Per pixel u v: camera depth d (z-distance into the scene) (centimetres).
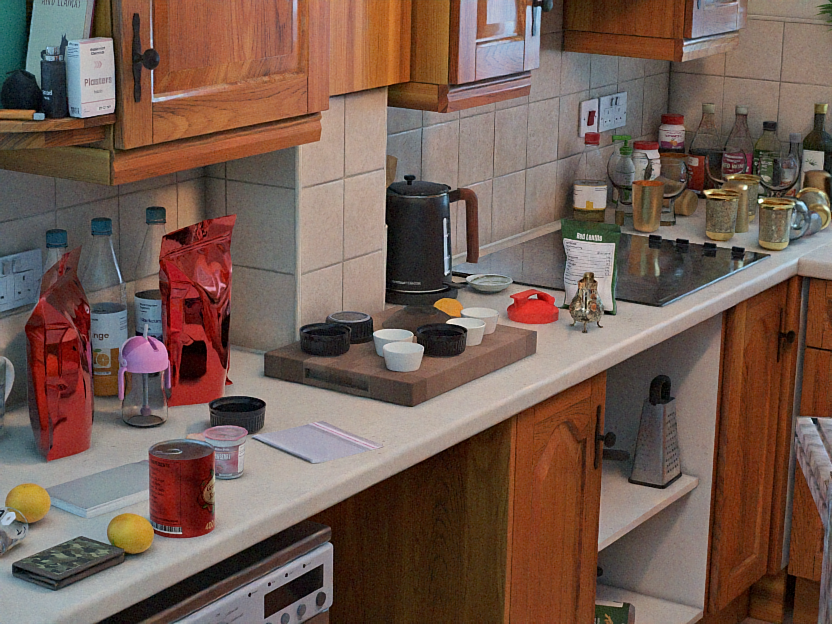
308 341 319.1
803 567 436.9
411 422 299.0
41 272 301.4
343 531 344.1
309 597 269.2
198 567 246.5
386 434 292.9
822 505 193.9
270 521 259.0
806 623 446.7
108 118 263.7
